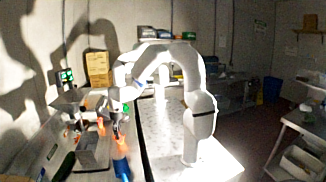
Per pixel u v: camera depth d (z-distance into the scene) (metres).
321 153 1.039
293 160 1.100
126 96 0.579
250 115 2.709
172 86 1.804
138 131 2.190
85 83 1.558
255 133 2.071
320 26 1.943
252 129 2.197
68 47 1.083
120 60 0.805
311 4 1.992
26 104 0.472
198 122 0.441
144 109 1.205
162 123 0.988
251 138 1.952
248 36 2.930
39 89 0.613
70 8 1.028
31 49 0.522
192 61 0.430
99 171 0.485
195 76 0.464
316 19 1.903
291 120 0.878
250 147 1.749
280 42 3.175
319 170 0.792
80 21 1.364
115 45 1.961
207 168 0.581
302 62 2.612
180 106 1.283
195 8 2.253
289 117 0.928
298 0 2.292
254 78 2.656
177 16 2.186
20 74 0.434
